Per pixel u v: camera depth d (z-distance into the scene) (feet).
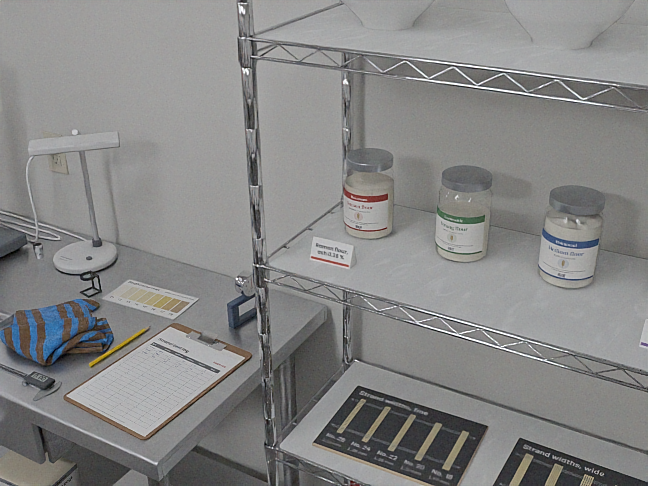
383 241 4.819
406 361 5.946
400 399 5.597
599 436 5.353
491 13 4.385
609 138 4.492
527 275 4.425
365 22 4.088
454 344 5.652
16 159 7.333
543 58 3.511
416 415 5.441
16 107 7.024
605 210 4.679
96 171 6.836
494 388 5.634
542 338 3.877
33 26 6.489
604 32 3.937
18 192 7.528
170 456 4.655
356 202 4.725
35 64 6.666
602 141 4.520
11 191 7.577
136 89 6.196
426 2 3.940
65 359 5.462
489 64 3.436
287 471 6.652
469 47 3.709
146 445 4.680
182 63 5.851
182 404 4.990
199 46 5.705
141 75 6.108
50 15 6.338
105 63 6.249
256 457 7.358
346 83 5.031
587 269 4.216
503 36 3.895
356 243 4.801
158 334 5.693
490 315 4.067
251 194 4.384
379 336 5.979
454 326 5.587
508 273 4.448
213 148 6.043
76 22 6.224
